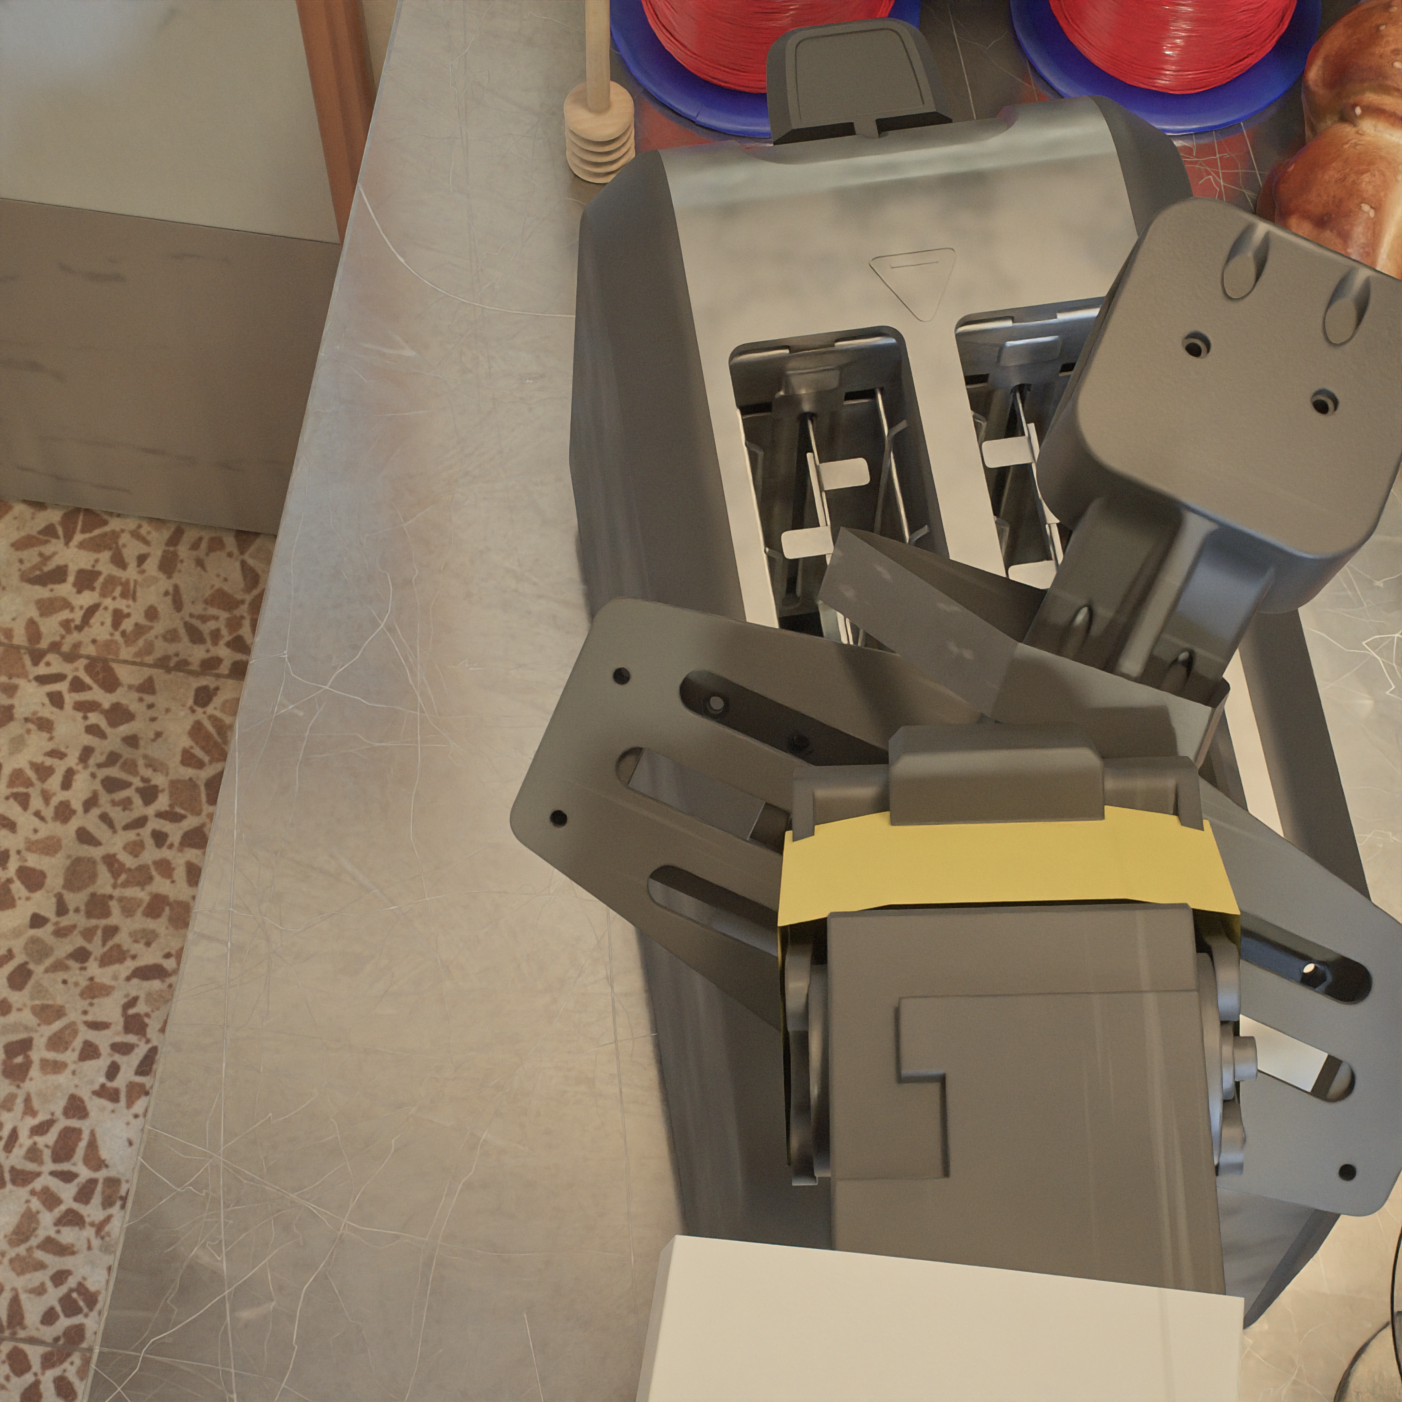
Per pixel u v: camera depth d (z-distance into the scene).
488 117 0.922
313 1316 0.783
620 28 0.929
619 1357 0.780
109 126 1.462
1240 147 0.922
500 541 0.868
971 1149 0.354
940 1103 0.361
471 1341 0.781
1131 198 0.706
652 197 0.706
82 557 1.858
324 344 0.892
